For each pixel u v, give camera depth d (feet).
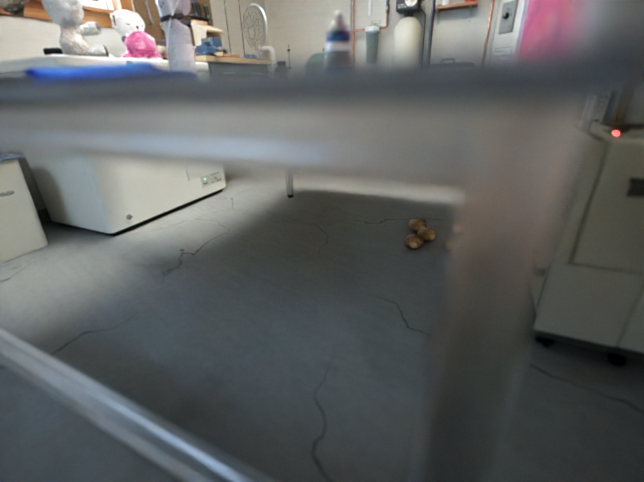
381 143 0.550
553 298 2.768
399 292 3.977
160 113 0.706
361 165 0.550
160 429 1.693
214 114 0.643
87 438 2.433
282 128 0.589
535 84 0.381
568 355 2.990
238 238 5.569
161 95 0.642
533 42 2.161
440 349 0.625
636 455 2.189
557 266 2.656
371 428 2.426
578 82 0.364
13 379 2.964
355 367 2.952
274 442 2.356
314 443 2.339
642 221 2.308
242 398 2.699
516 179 0.483
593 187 2.369
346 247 5.120
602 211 2.383
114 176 5.560
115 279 4.490
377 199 7.166
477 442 0.675
